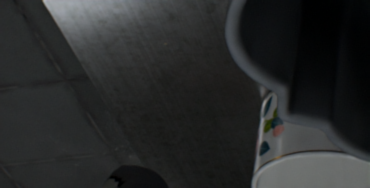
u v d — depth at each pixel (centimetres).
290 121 37.2
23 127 204.3
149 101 53.5
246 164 58.8
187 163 59.1
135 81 51.9
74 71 185.4
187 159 58.7
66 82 188.8
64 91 191.6
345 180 54.0
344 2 40.3
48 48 179.5
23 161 216.8
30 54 181.5
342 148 38.8
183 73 51.0
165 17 47.1
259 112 53.8
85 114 198.4
